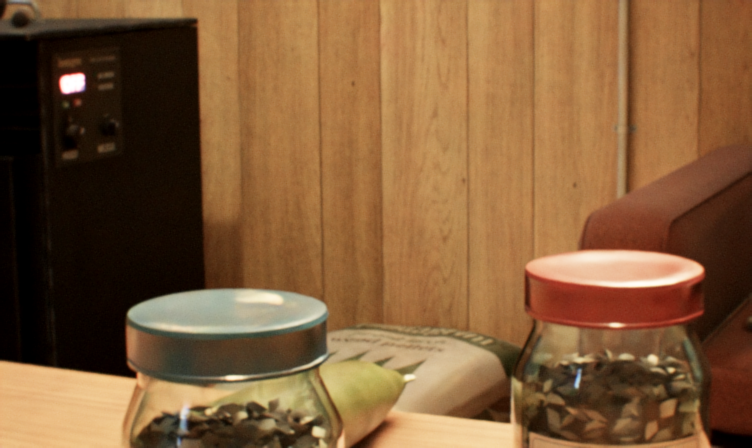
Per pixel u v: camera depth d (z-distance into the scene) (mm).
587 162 2926
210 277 3323
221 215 3286
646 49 2842
